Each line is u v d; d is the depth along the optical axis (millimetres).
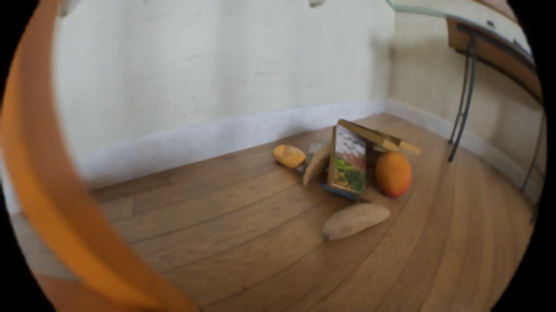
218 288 198
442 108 837
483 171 432
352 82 859
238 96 538
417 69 932
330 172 391
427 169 500
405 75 1039
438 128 891
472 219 231
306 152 607
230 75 493
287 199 399
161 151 443
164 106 415
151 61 343
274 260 256
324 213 357
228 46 448
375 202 378
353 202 384
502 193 236
